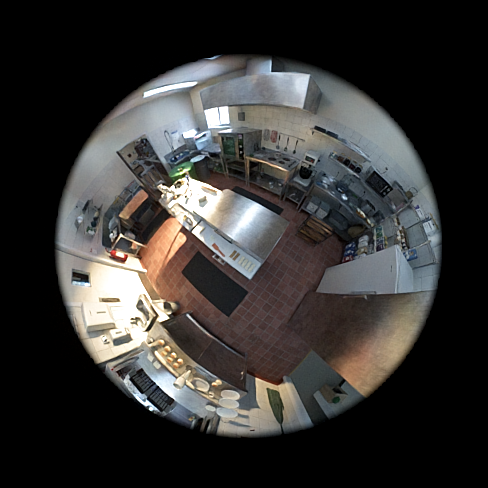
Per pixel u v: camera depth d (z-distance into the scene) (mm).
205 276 1813
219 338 1407
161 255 1969
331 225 1938
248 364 1197
